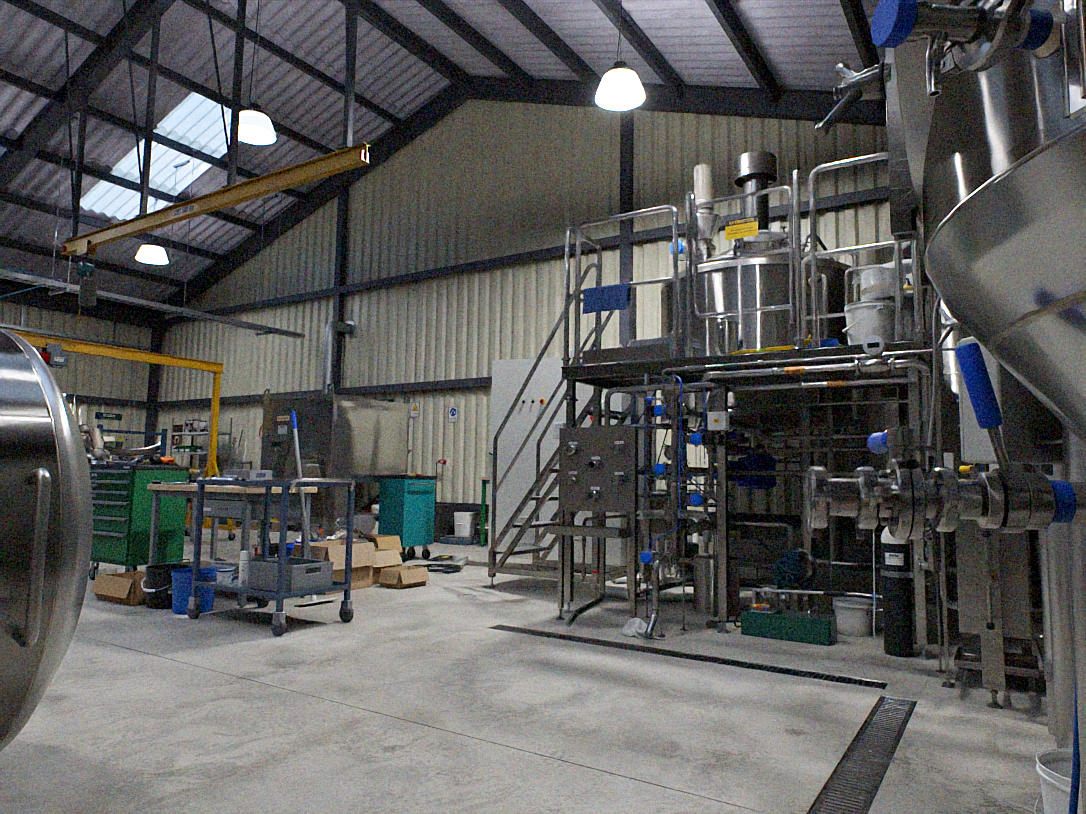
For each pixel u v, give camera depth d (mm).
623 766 2291
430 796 2055
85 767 2217
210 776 2166
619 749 2435
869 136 7944
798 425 5744
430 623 4467
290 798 2028
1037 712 2904
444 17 8756
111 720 2639
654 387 4587
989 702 3027
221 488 5055
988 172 632
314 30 9575
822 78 7861
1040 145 567
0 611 1486
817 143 8272
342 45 9950
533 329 10145
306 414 7575
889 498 710
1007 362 819
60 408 1680
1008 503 674
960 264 730
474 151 10985
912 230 891
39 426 1615
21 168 10128
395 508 7647
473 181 10942
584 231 9836
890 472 704
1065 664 1821
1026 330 703
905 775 2256
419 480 7800
